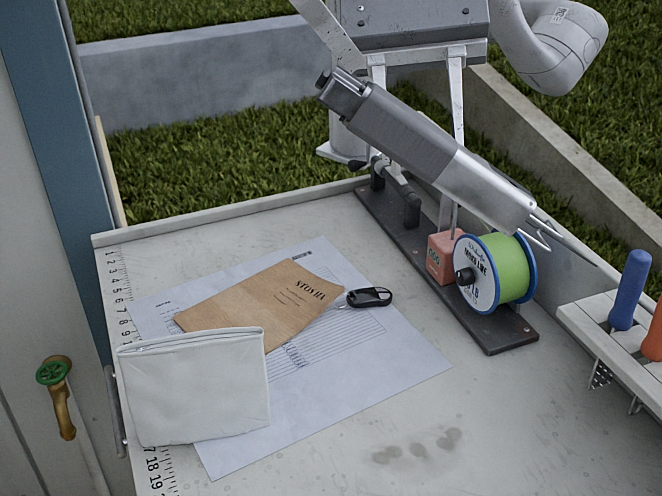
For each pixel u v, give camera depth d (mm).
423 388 817
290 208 1160
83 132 1027
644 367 669
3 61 945
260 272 1005
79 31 3675
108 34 3719
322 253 1048
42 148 1018
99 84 3562
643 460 725
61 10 2067
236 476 720
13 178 1043
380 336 892
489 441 750
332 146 1319
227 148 3473
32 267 1141
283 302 945
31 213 1086
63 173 1052
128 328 917
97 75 3533
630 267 669
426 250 1030
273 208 1158
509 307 917
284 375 838
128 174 3363
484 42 595
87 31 3709
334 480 713
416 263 1005
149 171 3367
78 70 2184
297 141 3616
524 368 840
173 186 3216
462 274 847
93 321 1230
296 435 762
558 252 867
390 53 609
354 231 1098
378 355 863
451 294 943
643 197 2823
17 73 945
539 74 842
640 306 744
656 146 3100
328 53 3958
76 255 1141
